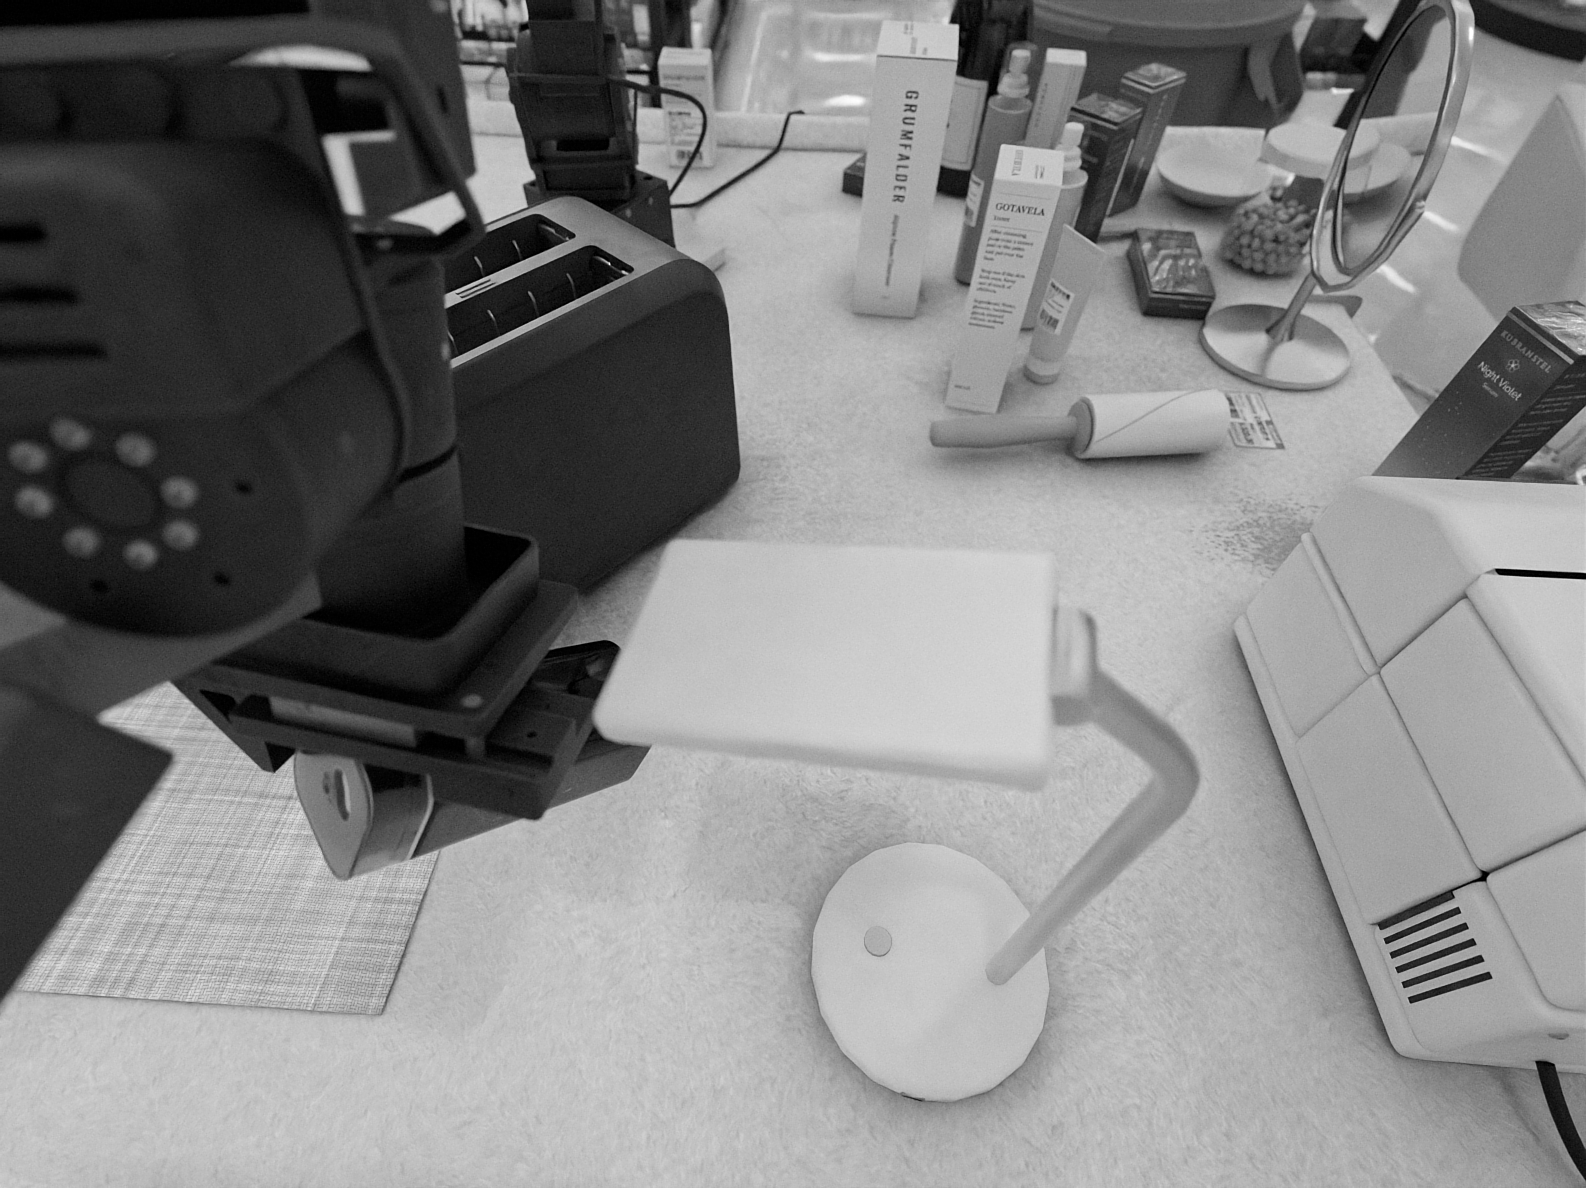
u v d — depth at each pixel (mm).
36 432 118
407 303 177
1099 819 425
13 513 124
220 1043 354
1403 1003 348
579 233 450
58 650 136
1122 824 219
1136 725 176
